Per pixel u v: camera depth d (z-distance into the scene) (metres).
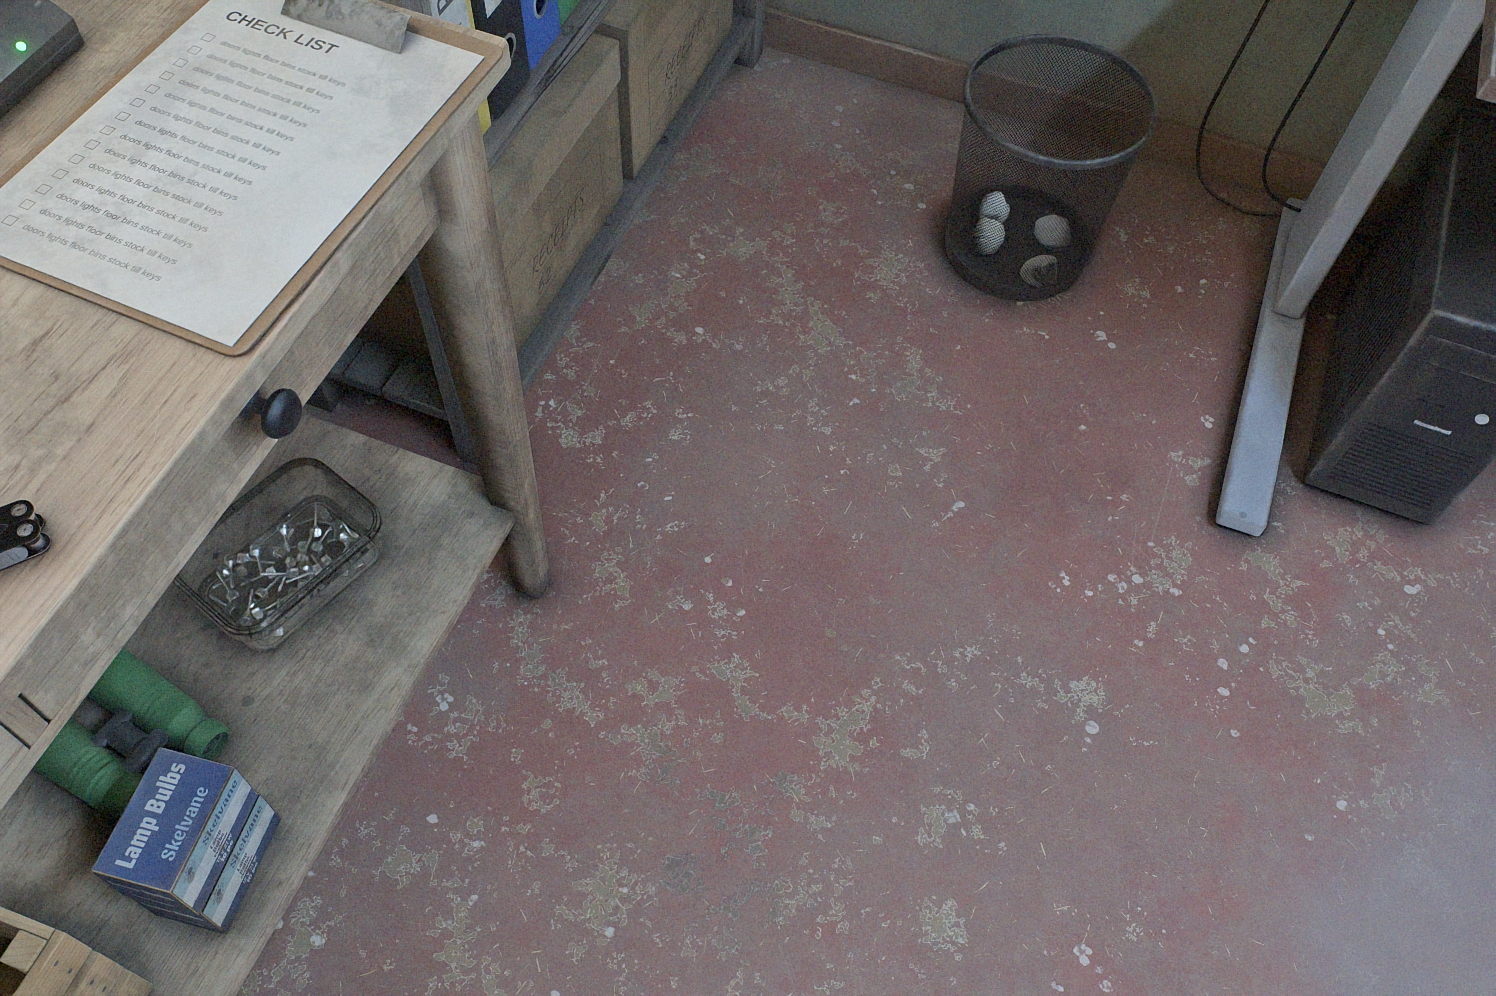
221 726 1.187
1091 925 1.354
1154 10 1.838
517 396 1.235
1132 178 2.000
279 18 0.908
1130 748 1.467
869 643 1.527
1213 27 1.825
